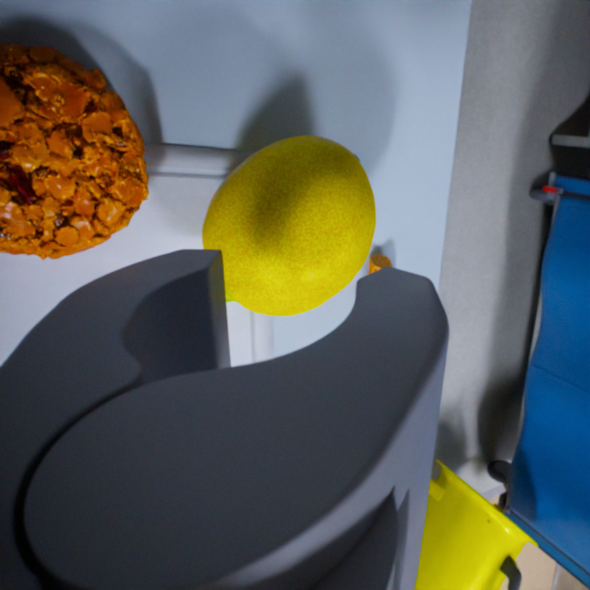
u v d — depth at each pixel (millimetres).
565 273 1488
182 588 63
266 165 239
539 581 2480
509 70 1537
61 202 216
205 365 150
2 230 208
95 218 226
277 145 249
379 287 144
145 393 90
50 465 75
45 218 213
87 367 94
